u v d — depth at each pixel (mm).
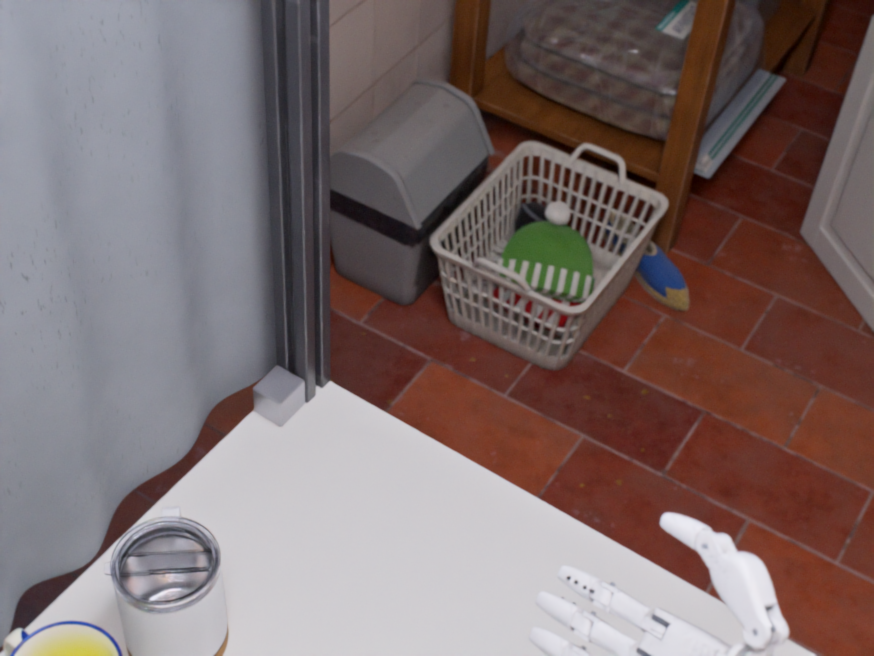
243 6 1088
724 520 2224
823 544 2200
